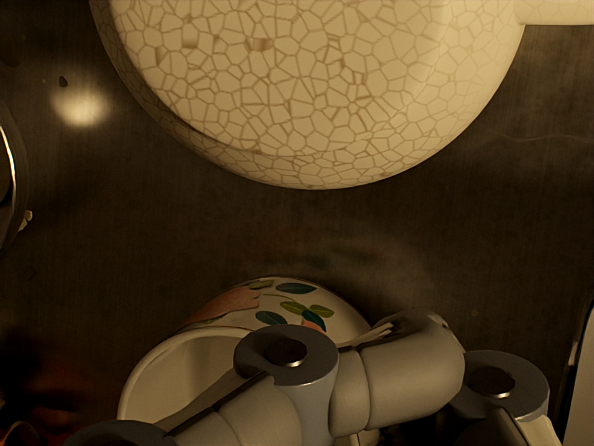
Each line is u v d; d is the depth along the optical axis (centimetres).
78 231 51.9
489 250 47.6
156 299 51.8
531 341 48.1
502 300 47.9
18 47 50.4
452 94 39.1
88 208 51.5
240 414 21.0
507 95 45.9
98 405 53.8
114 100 49.9
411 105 38.9
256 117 39.7
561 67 45.1
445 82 38.7
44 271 52.8
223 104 39.9
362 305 49.5
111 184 50.9
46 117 50.9
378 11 37.8
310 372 21.8
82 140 50.8
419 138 39.8
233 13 38.9
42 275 52.8
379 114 38.8
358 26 38.0
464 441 22.6
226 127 40.1
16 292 53.4
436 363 22.6
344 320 48.0
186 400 51.1
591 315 39.8
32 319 53.5
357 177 41.0
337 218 48.8
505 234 47.2
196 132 41.0
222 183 49.7
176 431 20.4
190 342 50.5
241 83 39.5
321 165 40.4
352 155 40.0
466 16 38.0
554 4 38.9
